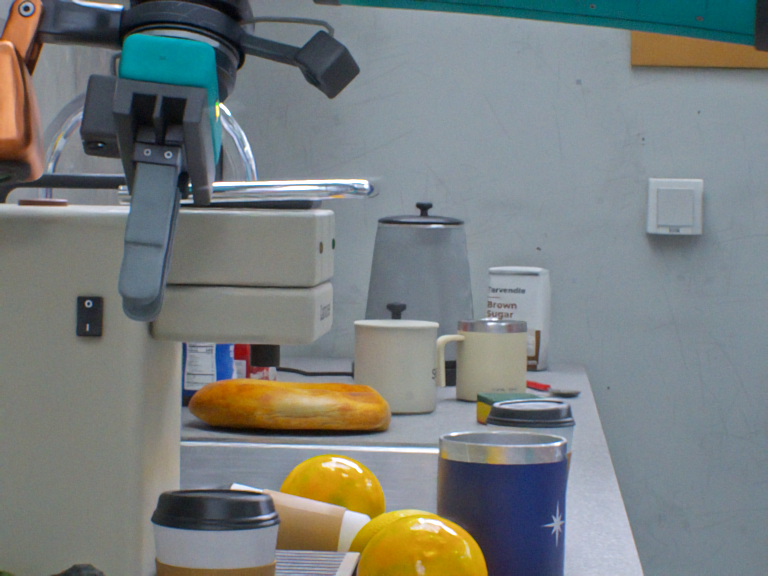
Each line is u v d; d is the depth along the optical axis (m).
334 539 1.486
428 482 2.284
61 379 1.282
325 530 1.488
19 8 1.222
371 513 1.554
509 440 1.563
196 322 1.290
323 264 1.332
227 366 2.683
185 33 1.201
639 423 3.456
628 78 3.432
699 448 3.452
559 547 1.507
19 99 1.191
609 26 1.212
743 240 3.432
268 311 1.287
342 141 3.464
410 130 3.456
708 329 3.442
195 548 1.138
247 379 2.548
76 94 2.563
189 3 1.203
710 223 3.434
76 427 1.282
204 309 1.290
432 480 2.283
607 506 1.910
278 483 2.293
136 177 1.181
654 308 3.446
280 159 3.471
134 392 1.281
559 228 3.449
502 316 3.284
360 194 1.301
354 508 1.546
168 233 1.180
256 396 2.396
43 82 2.387
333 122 3.463
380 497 1.566
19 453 1.285
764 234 3.430
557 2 1.197
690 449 3.453
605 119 3.437
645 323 3.448
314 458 1.572
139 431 1.284
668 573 3.464
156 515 1.154
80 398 1.281
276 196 1.295
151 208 1.176
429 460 2.284
